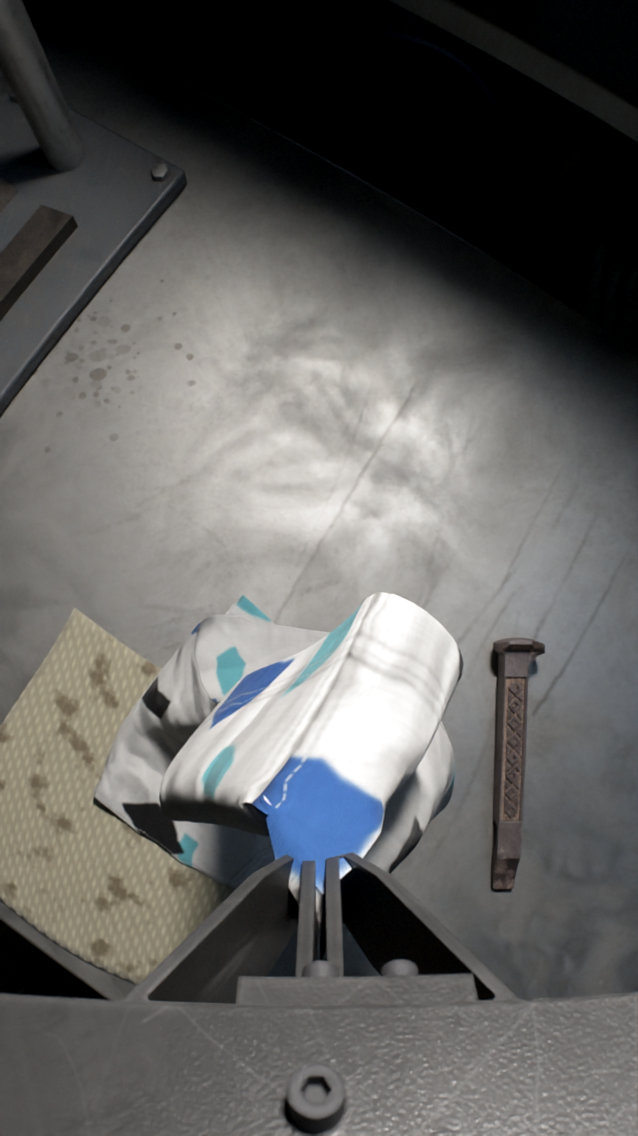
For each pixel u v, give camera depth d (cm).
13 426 49.5
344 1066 5.4
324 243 51.5
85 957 44.7
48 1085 5.2
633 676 47.6
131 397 49.8
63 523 48.6
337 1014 5.8
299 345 50.4
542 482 49.3
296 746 14.4
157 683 44.4
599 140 74.3
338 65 79.6
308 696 16.0
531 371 50.4
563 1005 5.8
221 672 46.2
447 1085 5.2
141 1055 5.5
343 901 12.6
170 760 45.8
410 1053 5.5
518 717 45.2
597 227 82.4
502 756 44.9
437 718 16.3
